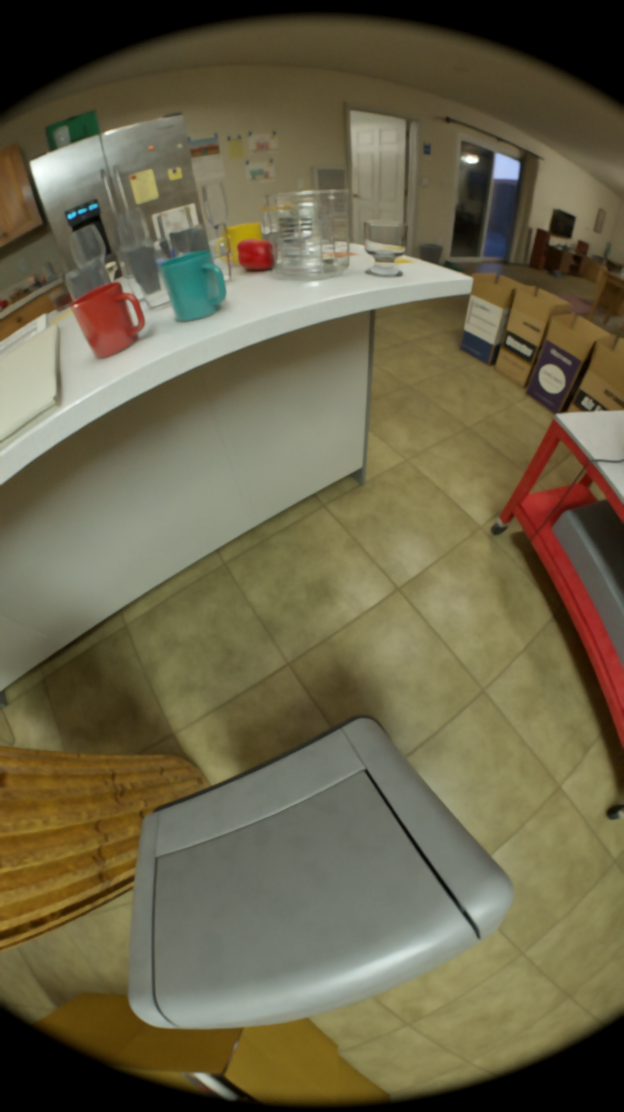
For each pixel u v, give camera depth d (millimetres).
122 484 754
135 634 1143
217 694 1033
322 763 344
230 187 1762
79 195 877
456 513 1329
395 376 1841
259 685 1044
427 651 1068
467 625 1100
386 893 177
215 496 986
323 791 304
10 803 254
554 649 1026
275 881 215
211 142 1316
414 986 487
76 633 1008
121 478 740
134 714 998
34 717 974
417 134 1721
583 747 842
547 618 1085
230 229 517
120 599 1041
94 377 364
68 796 362
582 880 596
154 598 1212
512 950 508
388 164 2260
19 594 743
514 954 496
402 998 462
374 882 190
